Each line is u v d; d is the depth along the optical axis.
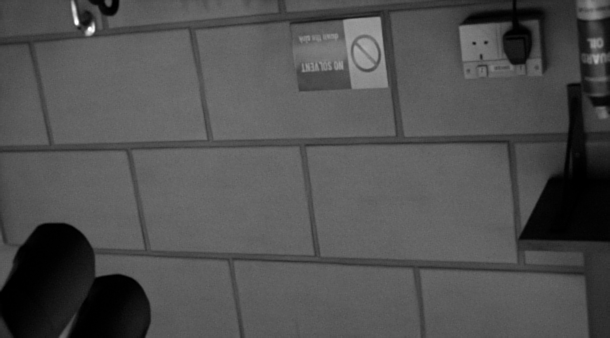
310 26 2.004
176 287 2.371
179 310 2.388
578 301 1.936
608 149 1.823
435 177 1.990
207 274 2.318
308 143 2.099
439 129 1.957
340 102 2.032
